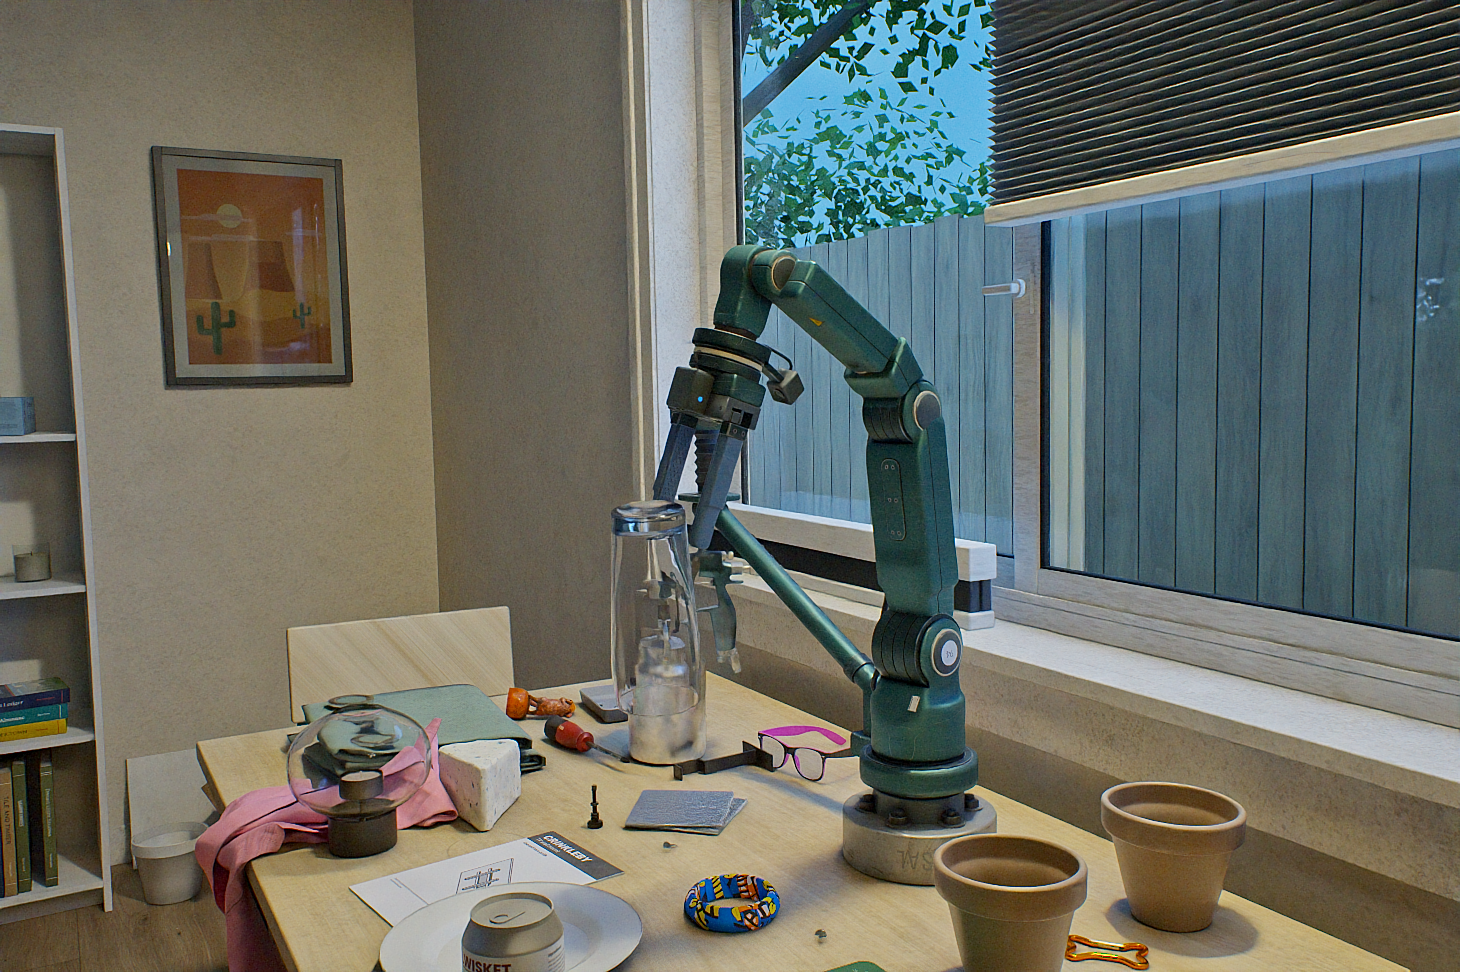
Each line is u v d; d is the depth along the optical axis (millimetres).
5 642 3040
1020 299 1517
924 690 1154
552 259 2641
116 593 3173
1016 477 1552
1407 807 1014
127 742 3208
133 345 3156
